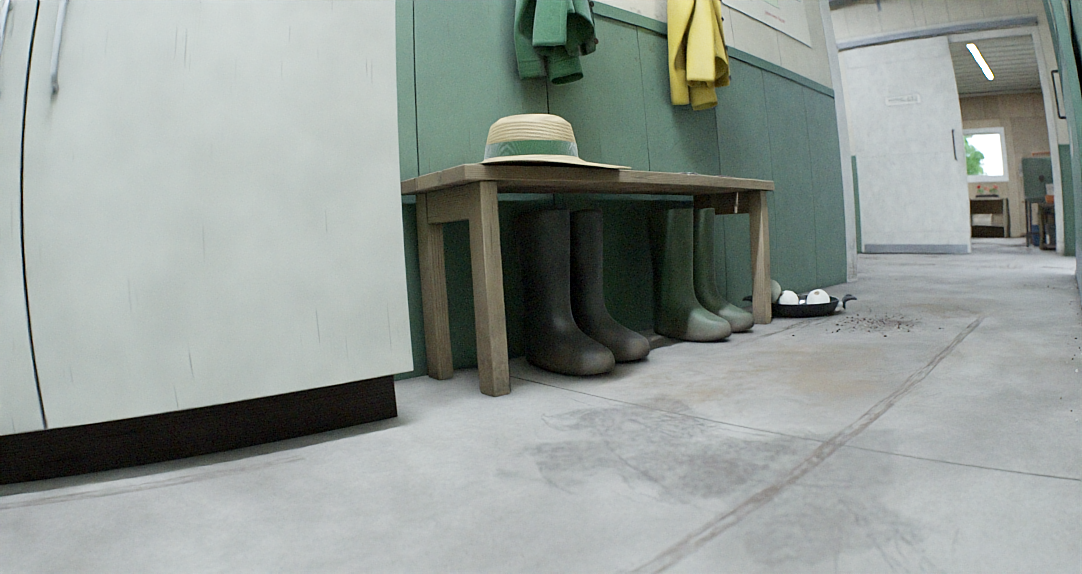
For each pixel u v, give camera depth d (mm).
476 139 1480
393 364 995
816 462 706
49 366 647
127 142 711
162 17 720
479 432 969
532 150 1210
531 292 1411
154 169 741
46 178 635
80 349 679
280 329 874
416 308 1397
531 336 1440
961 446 654
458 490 733
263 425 923
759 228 1791
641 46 1848
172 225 764
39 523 539
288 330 883
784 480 668
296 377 892
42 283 640
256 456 861
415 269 1392
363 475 790
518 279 1574
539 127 1213
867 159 5419
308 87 881
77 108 655
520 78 1520
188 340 784
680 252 1662
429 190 1295
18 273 615
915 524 494
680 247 1660
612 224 1778
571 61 1529
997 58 6971
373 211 964
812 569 462
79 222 673
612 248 1781
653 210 1890
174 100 750
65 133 647
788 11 2510
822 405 940
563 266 1386
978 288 2232
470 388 1272
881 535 491
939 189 4815
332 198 919
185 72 756
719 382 1170
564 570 525
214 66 783
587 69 1703
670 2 1836
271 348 866
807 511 577
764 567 483
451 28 1419
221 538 579
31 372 629
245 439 903
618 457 815
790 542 519
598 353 1289
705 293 1772
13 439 650
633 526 604
